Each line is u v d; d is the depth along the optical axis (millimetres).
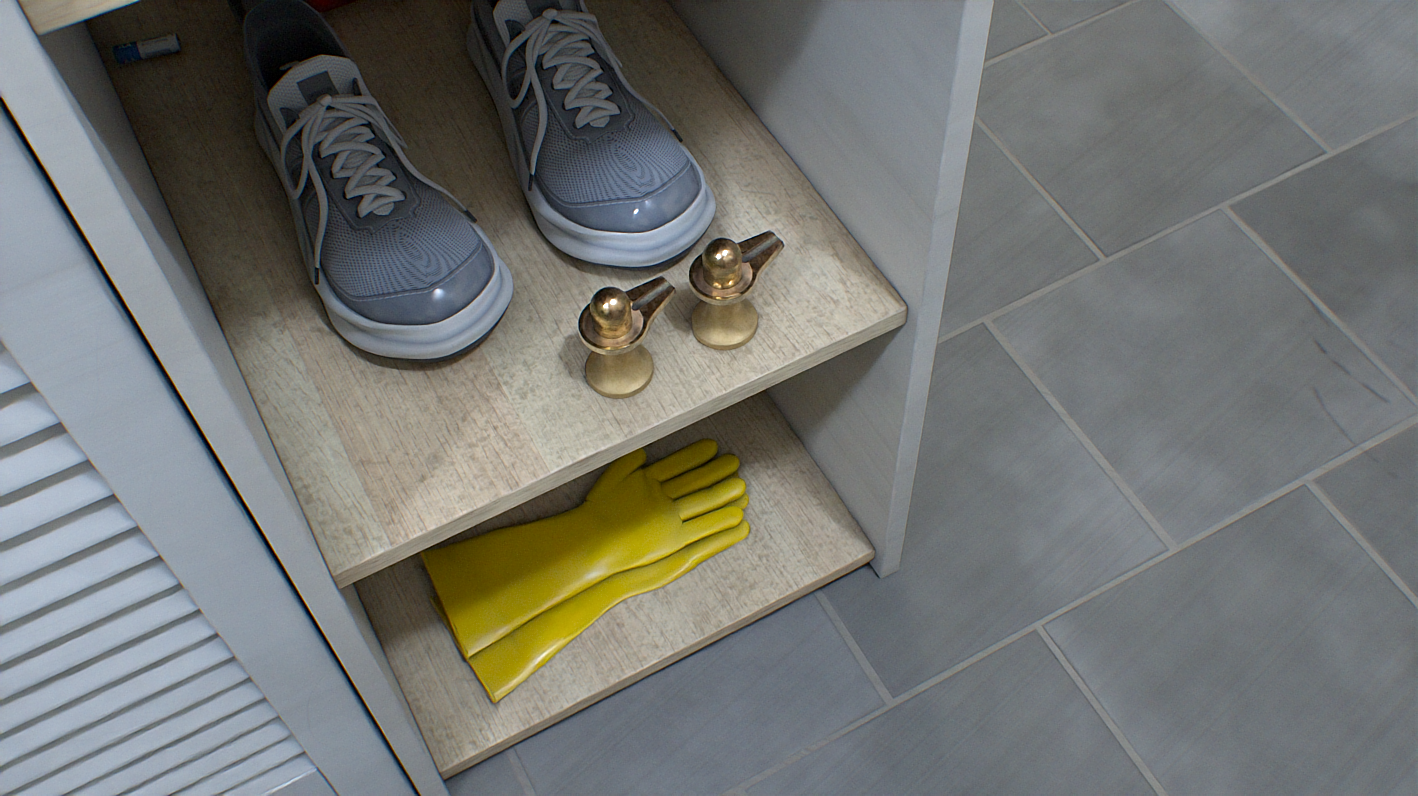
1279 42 1706
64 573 781
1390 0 1740
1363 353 1456
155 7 1200
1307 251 1531
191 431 733
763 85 1075
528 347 995
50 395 668
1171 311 1492
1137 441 1407
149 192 890
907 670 1281
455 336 957
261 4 1040
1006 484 1383
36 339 639
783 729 1254
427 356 964
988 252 1542
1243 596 1311
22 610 778
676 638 1260
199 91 1143
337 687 1001
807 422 1328
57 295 626
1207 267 1522
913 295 991
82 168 575
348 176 977
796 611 1316
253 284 1033
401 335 957
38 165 583
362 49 1165
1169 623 1299
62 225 600
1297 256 1528
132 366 680
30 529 733
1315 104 1649
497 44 1065
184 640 875
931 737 1247
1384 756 1226
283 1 1044
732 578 1291
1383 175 1586
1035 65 1695
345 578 911
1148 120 1641
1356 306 1489
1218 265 1523
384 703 1035
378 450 952
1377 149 1607
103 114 773
